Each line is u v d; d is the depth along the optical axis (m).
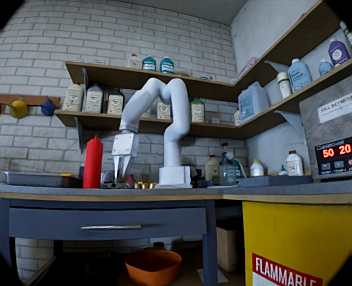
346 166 0.419
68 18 1.356
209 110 1.481
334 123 0.460
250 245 0.521
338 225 0.285
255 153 1.377
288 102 0.852
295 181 0.553
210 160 1.236
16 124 1.072
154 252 0.877
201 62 1.586
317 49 0.882
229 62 1.677
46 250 0.951
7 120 1.057
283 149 1.117
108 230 0.531
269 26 1.248
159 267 0.824
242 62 1.590
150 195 0.582
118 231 0.538
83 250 1.008
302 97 0.799
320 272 0.298
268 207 0.468
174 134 0.783
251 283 0.493
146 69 1.278
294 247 0.374
